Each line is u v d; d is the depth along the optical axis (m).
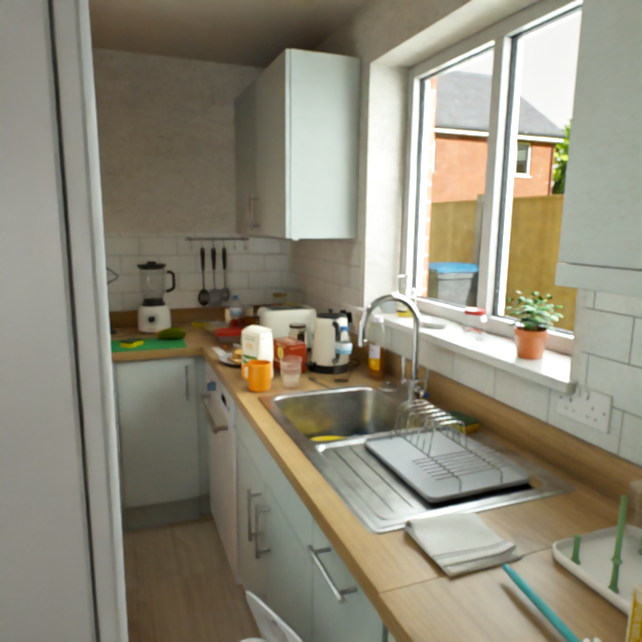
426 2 1.696
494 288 1.765
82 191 0.124
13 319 0.118
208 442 2.596
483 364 1.524
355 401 1.859
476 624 0.766
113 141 2.739
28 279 0.118
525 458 1.306
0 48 0.109
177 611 2.045
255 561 1.743
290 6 2.109
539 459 1.311
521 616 0.783
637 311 1.063
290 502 1.327
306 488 1.155
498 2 1.498
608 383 1.136
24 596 0.129
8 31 0.109
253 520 1.737
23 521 0.126
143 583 2.202
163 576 2.246
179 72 2.795
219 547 2.451
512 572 0.845
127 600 2.102
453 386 1.643
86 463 0.135
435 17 1.654
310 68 2.073
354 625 0.982
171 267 2.949
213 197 2.968
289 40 2.500
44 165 0.115
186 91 2.823
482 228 1.761
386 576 0.868
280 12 2.170
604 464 1.139
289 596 1.383
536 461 1.299
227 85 2.892
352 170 2.208
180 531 2.575
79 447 0.129
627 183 0.721
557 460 1.263
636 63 0.699
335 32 2.367
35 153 0.114
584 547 0.946
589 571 0.880
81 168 0.123
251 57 2.762
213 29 2.369
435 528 0.984
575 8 1.403
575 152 0.798
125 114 2.738
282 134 2.123
